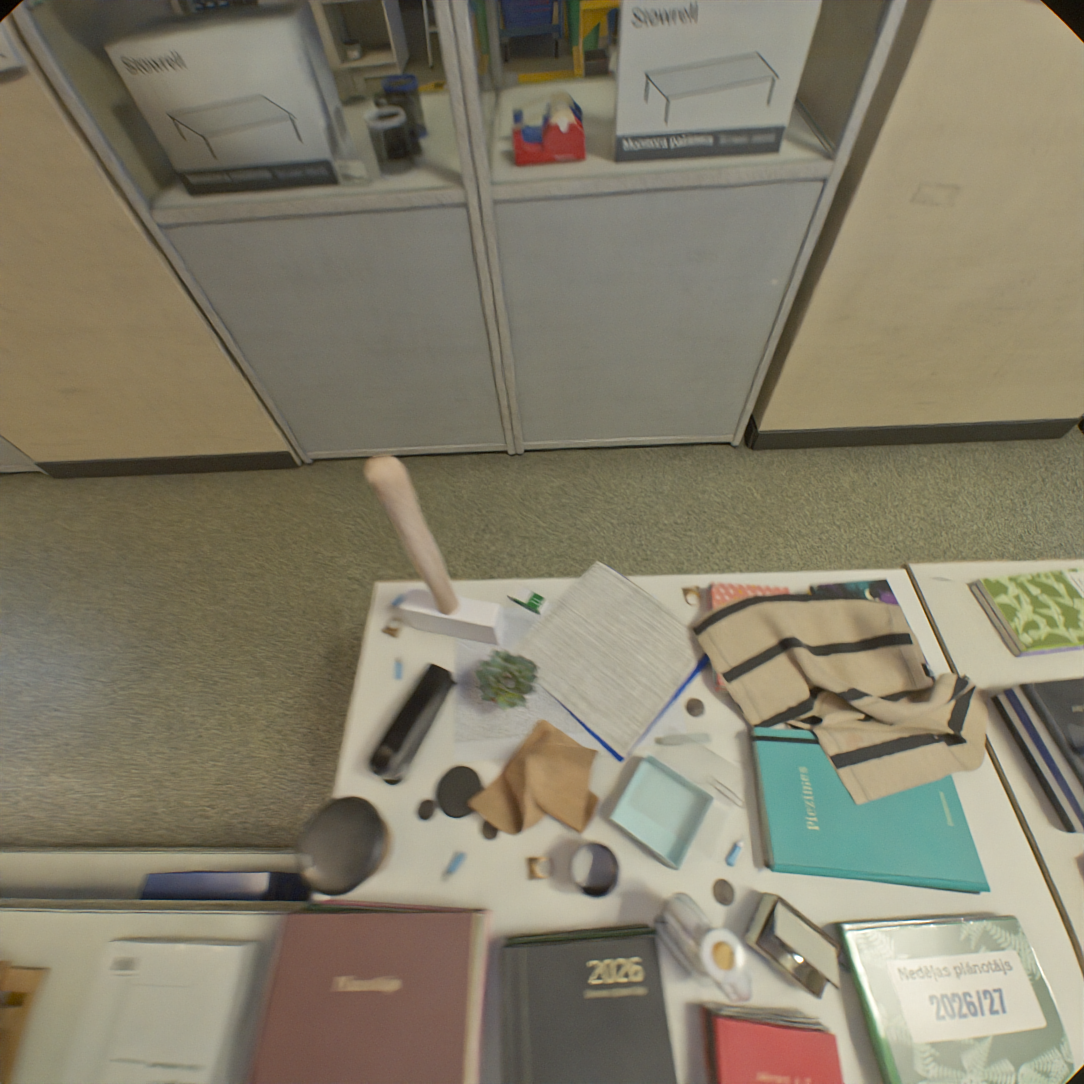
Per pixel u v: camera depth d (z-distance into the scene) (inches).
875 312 48.95
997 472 60.27
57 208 41.93
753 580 29.53
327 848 20.11
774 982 20.03
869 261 44.86
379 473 17.36
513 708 24.18
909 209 41.33
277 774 47.43
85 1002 22.95
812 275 47.62
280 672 52.89
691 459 64.58
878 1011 18.45
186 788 47.33
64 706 52.55
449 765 25.23
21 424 62.58
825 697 25.35
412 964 18.50
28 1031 22.47
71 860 39.62
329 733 49.15
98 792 47.70
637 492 62.33
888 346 52.10
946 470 60.94
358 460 68.53
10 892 38.73
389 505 18.53
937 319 49.51
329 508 64.37
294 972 18.27
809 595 27.47
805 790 22.47
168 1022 21.33
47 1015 22.77
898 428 61.08
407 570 58.56
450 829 23.70
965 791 23.08
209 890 32.57
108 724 51.17
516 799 23.96
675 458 64.85
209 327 51.59
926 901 21.06
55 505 68.01
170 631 56.42
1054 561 28.96
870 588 27.48
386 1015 17.74
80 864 39.43
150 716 51.31
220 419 61.58
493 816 22.52
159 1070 20.52
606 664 27.28
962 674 25.93
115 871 38.99
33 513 67.50
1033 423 60.19
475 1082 18.84
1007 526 56.24
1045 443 62.11
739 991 17.01
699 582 29.71
